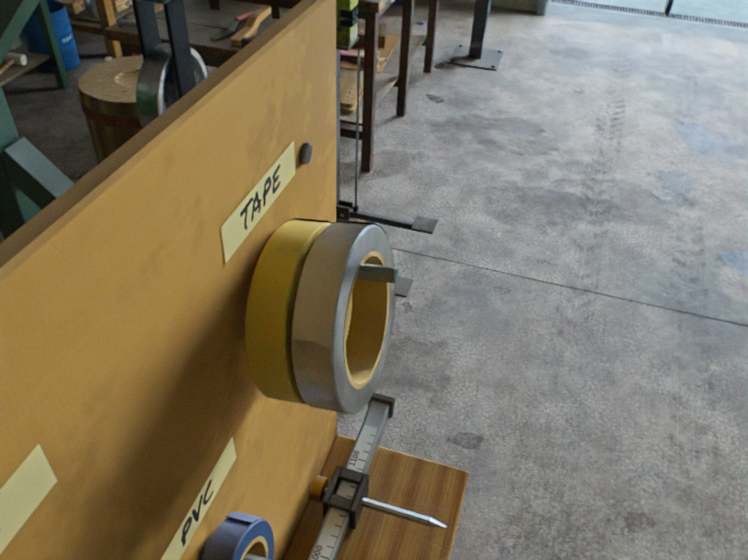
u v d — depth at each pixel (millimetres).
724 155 3642
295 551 583
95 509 264
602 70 4477
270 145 351
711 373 2405
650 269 2853
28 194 1674
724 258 2932
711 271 2858
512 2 5351
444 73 4346
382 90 3562
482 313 2604
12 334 197
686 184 3396
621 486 2035
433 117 3863
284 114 360
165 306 281
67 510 245
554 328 2554
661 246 2983
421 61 4483
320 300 339
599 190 3323
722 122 3948
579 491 2016
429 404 2250
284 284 348
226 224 320
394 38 4127
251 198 341
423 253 2882
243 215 336
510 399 2279
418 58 4520
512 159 3526
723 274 2845
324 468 648
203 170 287
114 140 2278
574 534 1909
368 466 631
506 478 2041
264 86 327
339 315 341
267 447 463
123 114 2204
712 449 2151
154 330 277
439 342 2475
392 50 3981
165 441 310
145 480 299
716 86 4343
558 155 3576
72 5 4329
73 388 232
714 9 5538
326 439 639
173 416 312
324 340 338
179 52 1304
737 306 2690
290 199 398
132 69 2377
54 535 241
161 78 1289
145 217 252
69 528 249
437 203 3182
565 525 1929
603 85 4291
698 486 2044
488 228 3040
